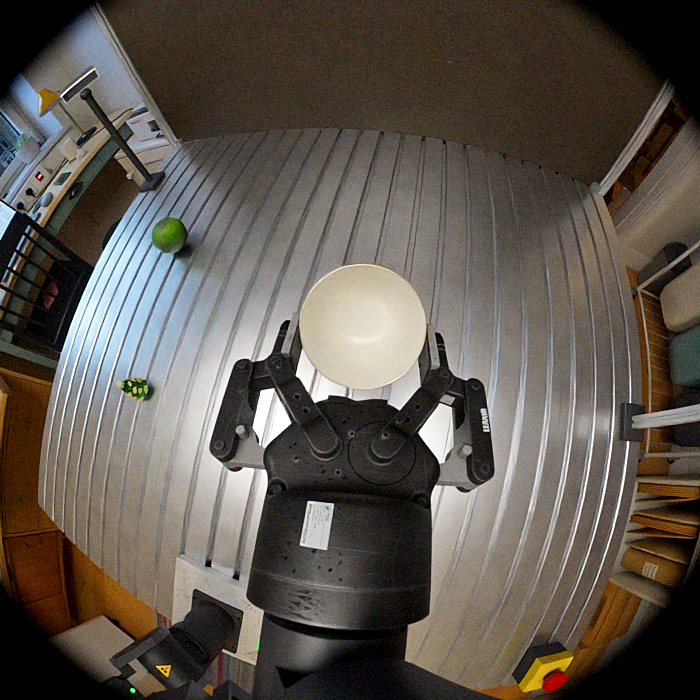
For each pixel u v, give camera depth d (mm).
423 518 89
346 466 116
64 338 818
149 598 269
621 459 272
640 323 991
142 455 348
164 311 419
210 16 253
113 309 438
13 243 474
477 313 366
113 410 375
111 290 454
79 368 409
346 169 483
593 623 493
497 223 410
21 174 647
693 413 159
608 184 387
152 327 413
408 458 118
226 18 263
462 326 364
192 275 434
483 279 381
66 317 808
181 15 235
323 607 59
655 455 660
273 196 470
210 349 389
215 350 387
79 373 405
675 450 722
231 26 283
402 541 77
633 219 828
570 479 281
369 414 134
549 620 208
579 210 409
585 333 339
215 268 432
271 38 317
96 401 383
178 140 577
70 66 492
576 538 249
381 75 378
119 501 326
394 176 474
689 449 624
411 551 77
